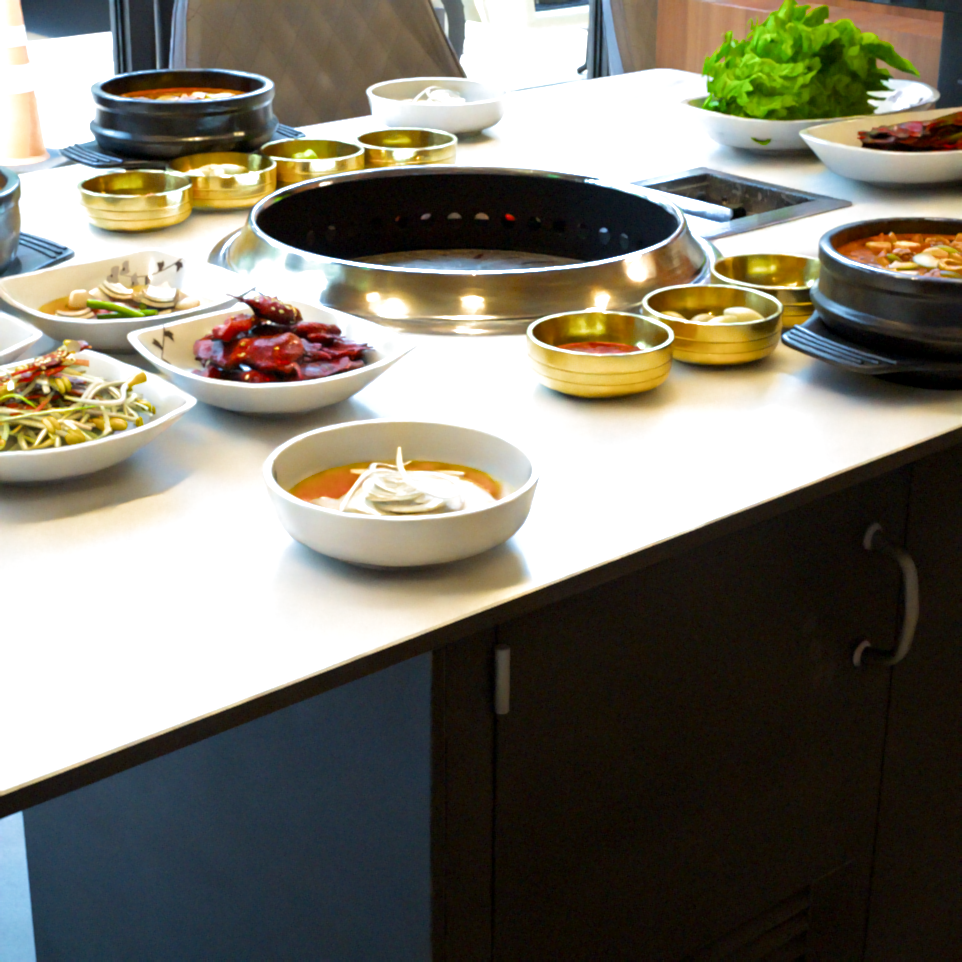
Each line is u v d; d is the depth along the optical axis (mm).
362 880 1286
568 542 977
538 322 1204
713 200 1714
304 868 1337
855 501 1427
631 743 1327
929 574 1526
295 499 925
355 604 909
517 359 1242
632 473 1064
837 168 1656
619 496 1033
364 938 1302
